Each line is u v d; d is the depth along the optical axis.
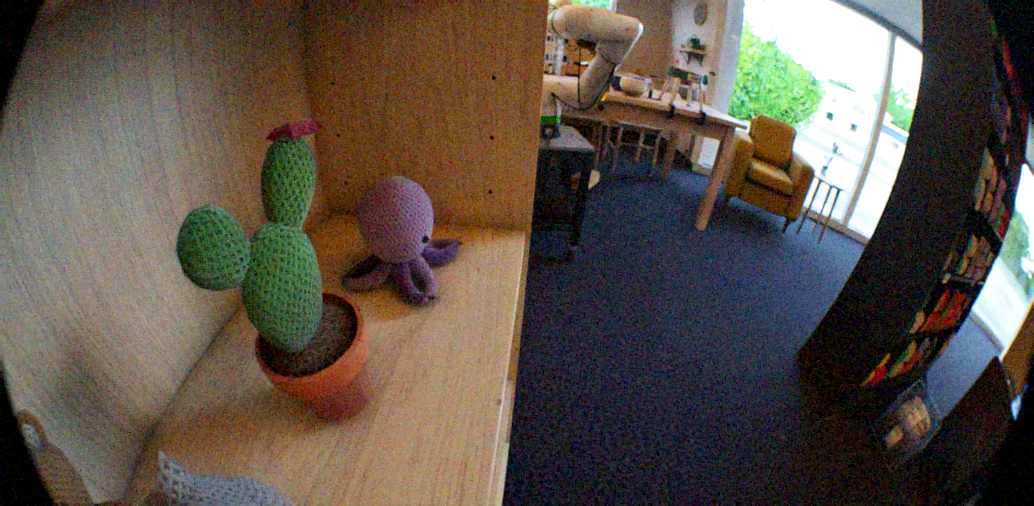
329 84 0.309
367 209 0.252
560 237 1.757
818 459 0.624
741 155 1.952
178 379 0.155
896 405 0.613
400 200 0.254
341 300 0.190
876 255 0.671
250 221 0.257
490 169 0.355
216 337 0.208
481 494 0.150
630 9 3.418
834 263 1.692
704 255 1.687
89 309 0.072
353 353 0.155
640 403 0.936
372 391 0.198
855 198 1.972
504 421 0.496
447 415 0.193
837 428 0.697
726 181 2.131
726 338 1.163
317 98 0.319
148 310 0.132
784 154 1.976
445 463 0.165
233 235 0.100
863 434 0.622
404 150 0.350
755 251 1.760
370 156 0.357
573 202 2.129
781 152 1.986
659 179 2.650
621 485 0.706
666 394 0.959
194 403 0.149
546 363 1.074
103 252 0.089
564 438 0.839
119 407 0.082
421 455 0.167
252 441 0.145
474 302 0.286
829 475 0.553
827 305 1.309
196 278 0.083
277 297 0.126
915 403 0.480
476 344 0.247
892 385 0.706
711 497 0.631
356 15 0.265
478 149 0.343
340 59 0.293
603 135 3.777
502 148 0.340
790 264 1.653
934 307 0.427
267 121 0.258
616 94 1.584
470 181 0.365
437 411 0.195
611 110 1.616
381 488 0.144
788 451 0.692
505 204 0.377
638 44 3.672
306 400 0.152
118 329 0.099
